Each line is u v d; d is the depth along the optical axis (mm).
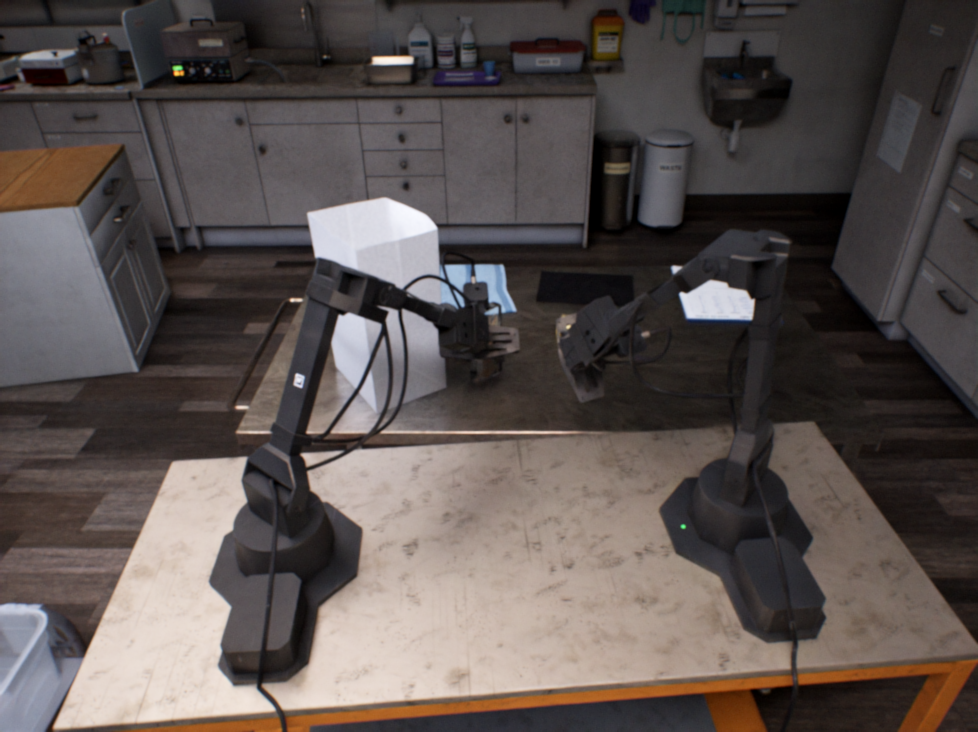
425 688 851
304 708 834
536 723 1444
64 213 2694
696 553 1007
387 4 3887
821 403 1368
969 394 2696
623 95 4211
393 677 864
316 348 903
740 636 904
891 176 3067
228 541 1039
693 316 1641
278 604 891
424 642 904
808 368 1468
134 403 2925
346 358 1420
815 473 1154
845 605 941
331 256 1280
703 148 4378
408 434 1319
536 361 1506
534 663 877
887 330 3251
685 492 1109
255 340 3326
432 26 4019
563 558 1014
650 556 1015
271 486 917
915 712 981
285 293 3717
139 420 2829
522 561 1011
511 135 3780
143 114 3745
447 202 3996
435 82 3638
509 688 850
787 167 4435
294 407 921
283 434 926
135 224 3312
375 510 1099
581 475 1158
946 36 2681
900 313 3165
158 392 2987
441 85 3649
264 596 901
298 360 920
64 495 2479
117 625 932
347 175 3919
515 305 1712
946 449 2611
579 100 3674
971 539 2250
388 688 852
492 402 1387
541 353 1532
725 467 1048
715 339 1569
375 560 1016
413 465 1184
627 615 933
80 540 2303
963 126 2706
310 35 4053
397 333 1302
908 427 2720
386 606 950
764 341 868
